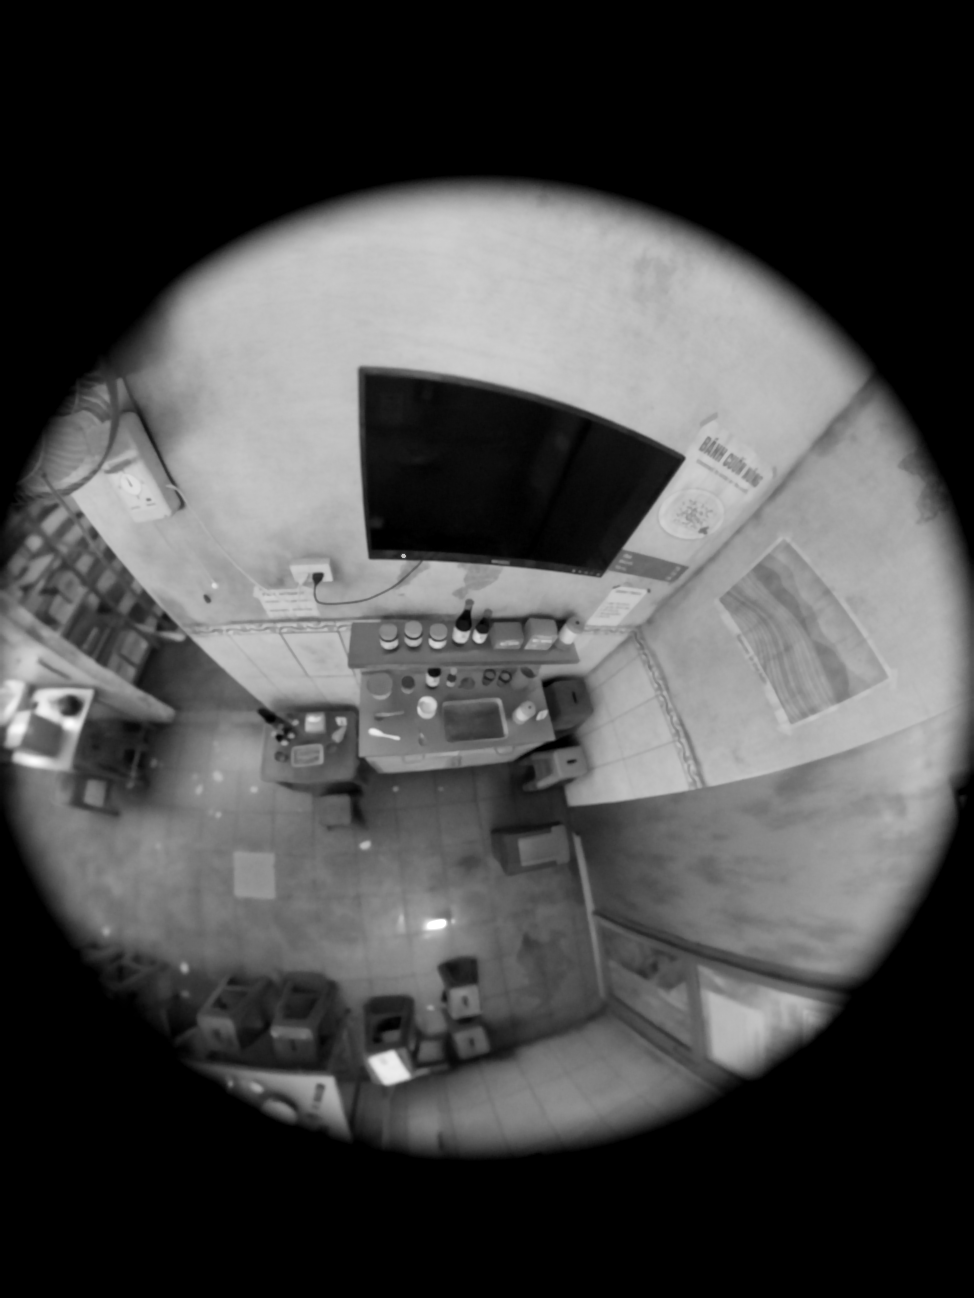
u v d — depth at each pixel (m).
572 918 1.642
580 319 0.308
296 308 0.230
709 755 0.986
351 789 1.812
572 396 0.451
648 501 0.605
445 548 0.688
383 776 1.913
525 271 0.234
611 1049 0.883
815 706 0.591
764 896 0.655
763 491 0.645
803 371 0.287
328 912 1.365
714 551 0.913
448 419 0.410
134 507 0.368
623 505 0.616
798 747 0.637
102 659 1.210
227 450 0.410
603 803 1.731
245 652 1.073
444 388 0.359
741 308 0.219
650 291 0.241
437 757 1.540
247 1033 0.746
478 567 0.897
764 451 0.518
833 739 0.527
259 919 1.208
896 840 0.300
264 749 1.408
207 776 1.550
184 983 0.779
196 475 0.425
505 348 0.361
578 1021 1.206
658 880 1.194
